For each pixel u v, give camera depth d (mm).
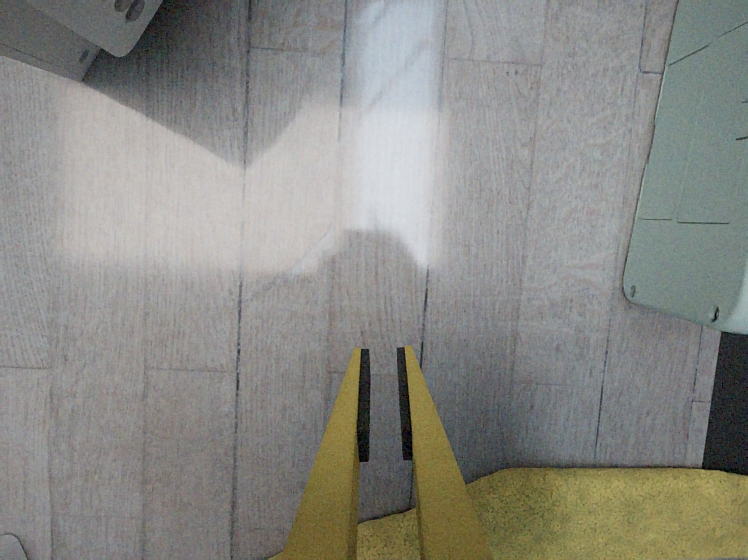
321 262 198
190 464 206
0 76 188
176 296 199
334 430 108
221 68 190
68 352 200
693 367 206
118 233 195
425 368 204
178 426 204
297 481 208
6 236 195
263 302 200
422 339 202
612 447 209
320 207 196
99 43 149
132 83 190
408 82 192
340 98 192
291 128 193
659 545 209
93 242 196
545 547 199
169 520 208
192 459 206
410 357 134
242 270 198
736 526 207
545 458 209
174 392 203
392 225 197
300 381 203
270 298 199
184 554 210
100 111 191
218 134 192
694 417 208
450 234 198
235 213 196
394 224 197
